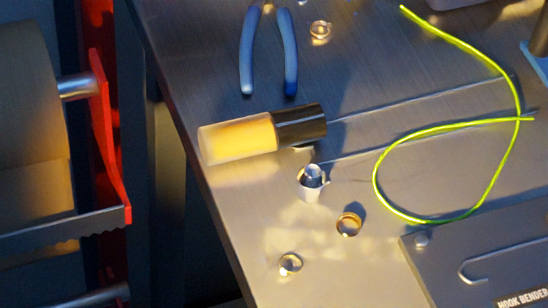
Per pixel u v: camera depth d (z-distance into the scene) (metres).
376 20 1.035
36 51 0.829
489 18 1.048
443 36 1.029
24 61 0.824
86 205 1.471
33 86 0.821
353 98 0.972
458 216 0.901
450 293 0.843
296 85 0.962
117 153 1.114
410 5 1.051
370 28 1.028
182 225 1.423
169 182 1.335
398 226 0.890
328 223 0.887
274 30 1.016
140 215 1.543
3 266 0.929
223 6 1.031
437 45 1.021
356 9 1.042
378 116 0.961
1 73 0.817
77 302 1.152
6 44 0.830
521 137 0.959
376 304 0.843
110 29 0.969
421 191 0.914
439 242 0.872
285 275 0.851
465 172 0.930
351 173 0.920
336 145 0.938
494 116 0.972
